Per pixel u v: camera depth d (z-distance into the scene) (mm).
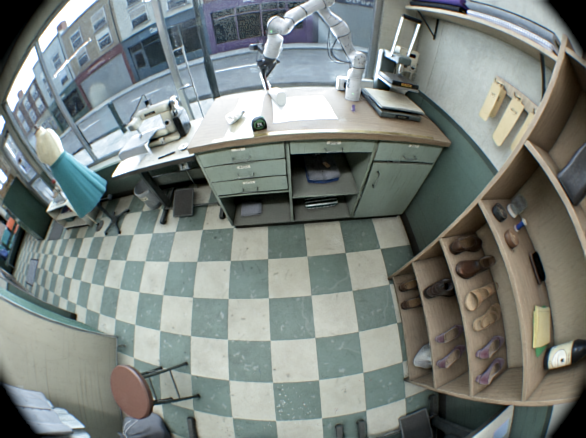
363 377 969
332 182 1338
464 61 527
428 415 693
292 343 1132
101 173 1524
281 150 942
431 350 716
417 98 1077
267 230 1607
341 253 1476
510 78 302
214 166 987
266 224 1601
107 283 1305
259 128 851
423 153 965
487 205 478
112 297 1234
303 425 795
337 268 1412
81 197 1062
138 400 454
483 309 535
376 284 1326
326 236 1561
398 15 660
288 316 1235
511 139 433
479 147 653
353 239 1537
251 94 1157
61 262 1373
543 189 302
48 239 1580
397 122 923
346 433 733
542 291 263
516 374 236
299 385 968
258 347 1117
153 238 1587
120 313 1163
